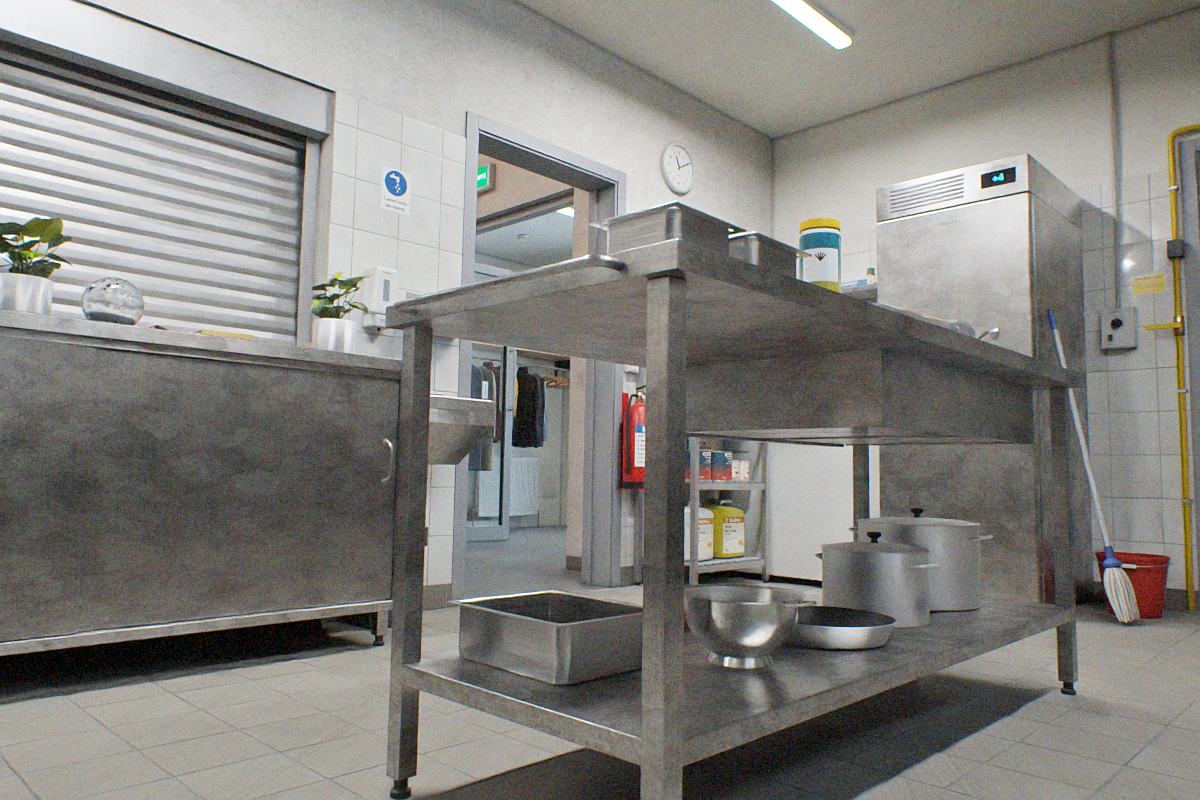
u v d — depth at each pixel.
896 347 1.691
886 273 4.054
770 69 4.598
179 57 2.888
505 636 1.442
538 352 8.593
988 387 2.109
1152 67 4.042
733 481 4.359
